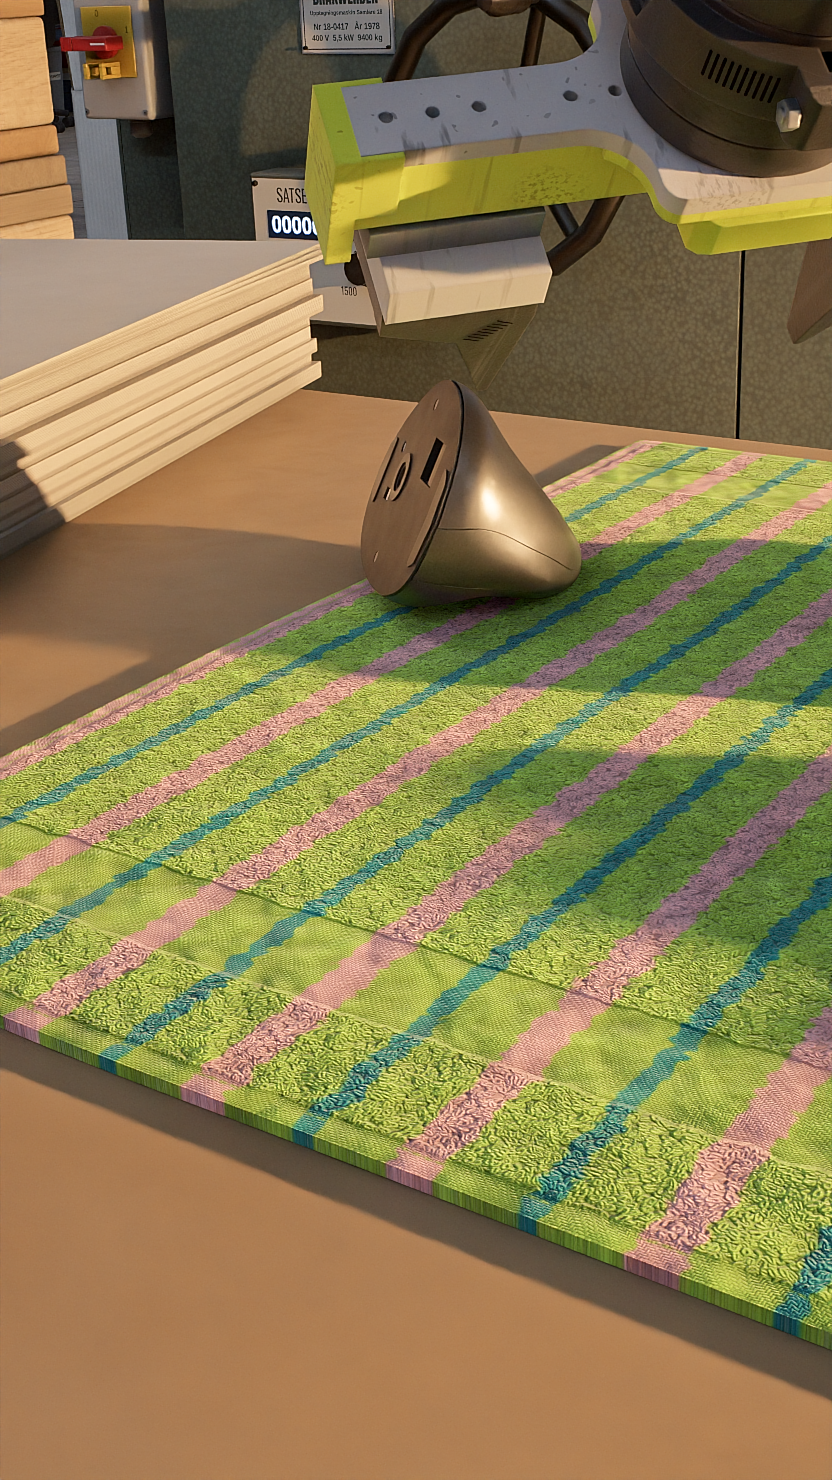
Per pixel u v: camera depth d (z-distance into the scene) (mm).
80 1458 290
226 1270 330
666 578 661
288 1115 366
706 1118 360
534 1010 398
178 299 841
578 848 468
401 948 425
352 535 737
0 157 1360
